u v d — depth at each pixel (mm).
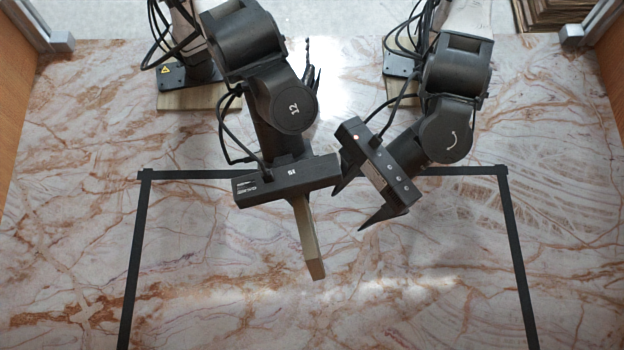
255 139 1036
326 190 994
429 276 930
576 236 963
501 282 927
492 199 990
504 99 1080
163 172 1004
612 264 943
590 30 1084
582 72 1109
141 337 882
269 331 889
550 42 1140
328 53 1121
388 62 1088
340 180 536
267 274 928
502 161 1023
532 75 1104
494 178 1008
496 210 982
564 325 899
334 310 904
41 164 1008
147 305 904
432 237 959
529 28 2001
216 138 1035
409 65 1086
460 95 595
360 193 992
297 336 886
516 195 994
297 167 532
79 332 884
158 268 930
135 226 960
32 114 1052
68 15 2102
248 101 576
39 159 1012
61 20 2092
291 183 525
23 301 904
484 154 1028
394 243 954
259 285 920
